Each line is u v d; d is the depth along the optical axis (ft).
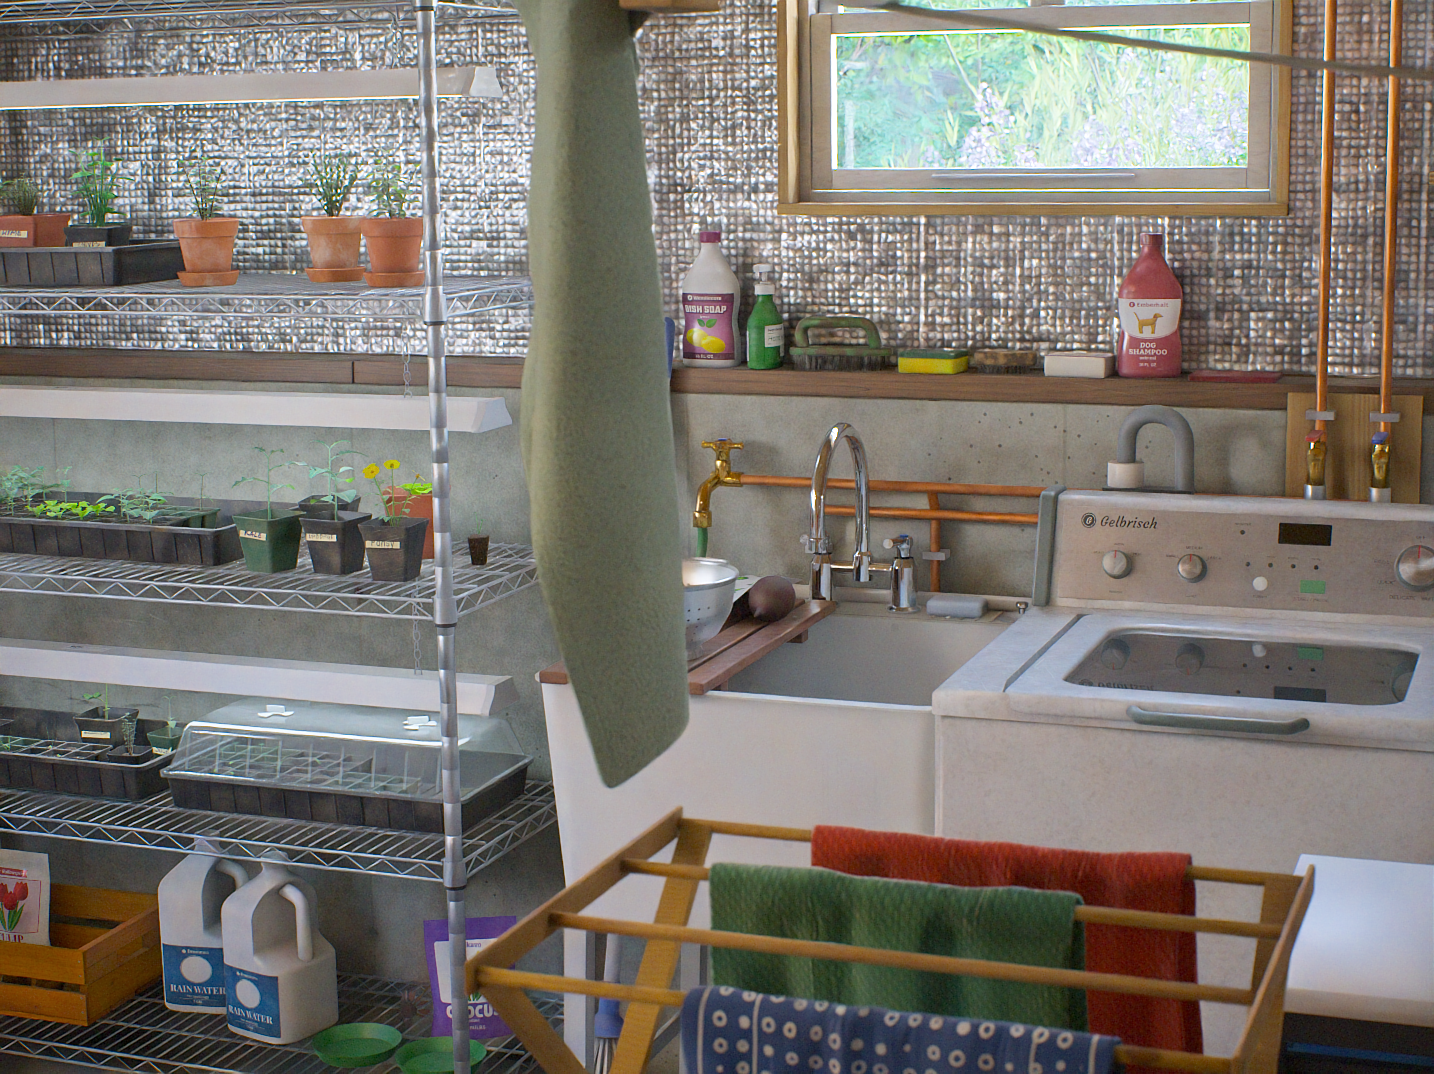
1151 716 8.761
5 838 14.217
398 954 13.337
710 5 5.120
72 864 14.066
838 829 5.881
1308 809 8.755
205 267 11.679
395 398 11.770
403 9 12.725
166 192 13.445
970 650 11.254
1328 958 6.812
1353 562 10.319
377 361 12.797
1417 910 7.214
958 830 9.270
